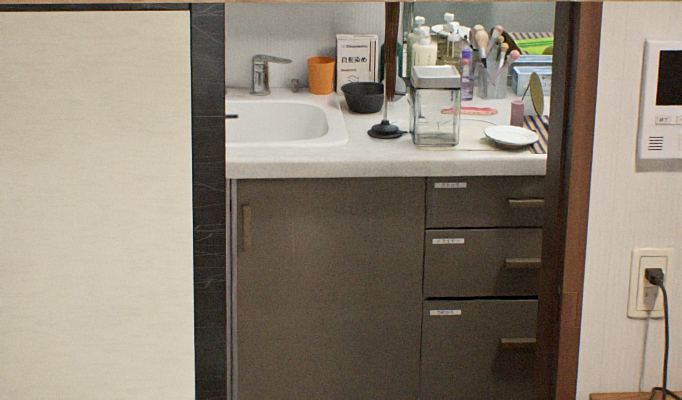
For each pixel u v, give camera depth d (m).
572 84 2.652
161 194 0.927
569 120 2.677
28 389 0.961
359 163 4.052
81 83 0.904
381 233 4.149
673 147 2.703
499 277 4.207
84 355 0.956
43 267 0.937
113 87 0.906
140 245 0.936
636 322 2.828
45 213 0.927
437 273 4.193
